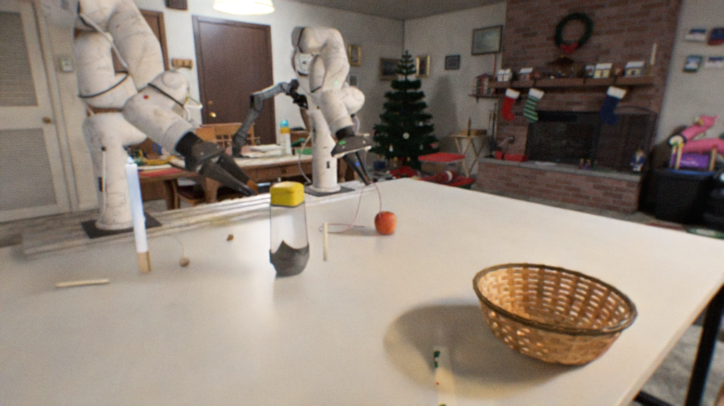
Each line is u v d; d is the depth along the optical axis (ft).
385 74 22.278
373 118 22.357
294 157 9.394
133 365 2.014
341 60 4.373
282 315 2.474
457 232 4.008
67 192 13.783
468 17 19.539
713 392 5.460
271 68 17.772
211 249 3.557
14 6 12.079
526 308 2.538
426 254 3.442
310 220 4.403
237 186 2.856
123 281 2.937
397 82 19.139
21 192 13.001
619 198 13.992
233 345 2.175
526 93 16.657
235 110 17.101
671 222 12.877
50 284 2.892
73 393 1.826
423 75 21.998
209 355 2.091
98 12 2.951
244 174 3.009
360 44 20.801
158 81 2.857
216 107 16.551
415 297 2.698
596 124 14.955
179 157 9.203
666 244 3.682
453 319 2.430
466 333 2.285
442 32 20.756
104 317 2.456
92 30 3.451
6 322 2.405
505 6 18.111
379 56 21.798
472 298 2.685
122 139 3.685
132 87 3.774
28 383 1.891
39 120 12.943
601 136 14.854
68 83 13.248
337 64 4.371
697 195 12.251
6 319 2.437
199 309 2.546
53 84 12.970
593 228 4.132
